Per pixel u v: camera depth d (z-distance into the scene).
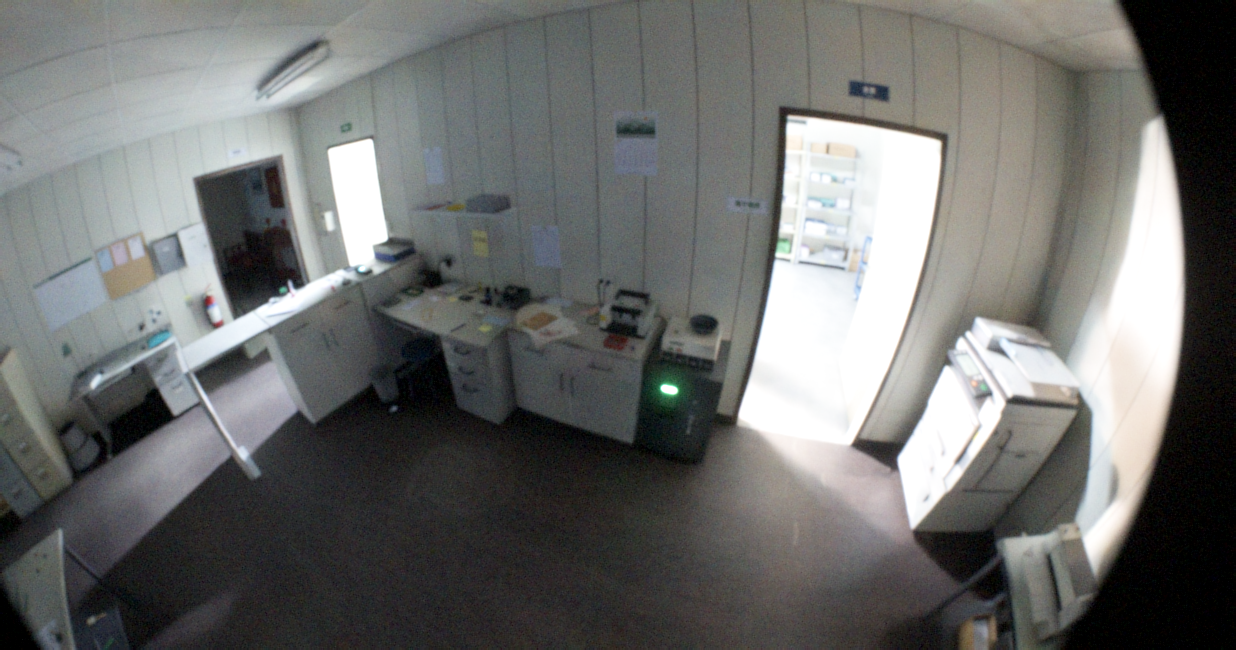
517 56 2.132
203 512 1.469
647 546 1.581
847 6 1.120
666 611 1.216
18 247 0.884
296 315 2.201
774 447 2.058
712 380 1.809
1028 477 0.604
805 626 0.934
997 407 0.754
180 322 2.717
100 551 0.743
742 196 1.815
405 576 1.425
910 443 1.468
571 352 2.163
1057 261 0.735
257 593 1.102
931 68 0.992
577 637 1.145
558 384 2.319
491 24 2.010
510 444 2.369
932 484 1.077
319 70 2.271
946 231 1.226
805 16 1.266
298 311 2.215
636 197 2.128
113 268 1.952
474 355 2.327
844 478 1.663
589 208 2.308
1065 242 0.661
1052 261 0.779
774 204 1.732
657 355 2.071
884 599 0.864
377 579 1.382
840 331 3.188
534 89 2.172
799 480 1.762
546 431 2.473
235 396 2.689
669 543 1.577
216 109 2.282
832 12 1.179
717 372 1.863
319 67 2.187
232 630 0.833
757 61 1.498
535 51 2.062
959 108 0.972
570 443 2.353
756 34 1.439
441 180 2.834
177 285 2.666
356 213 4.047
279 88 2.136
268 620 0.979
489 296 2.659
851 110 1.338
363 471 2.092
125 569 0.770
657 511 1.783
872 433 1.779
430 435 2.449
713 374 1.852
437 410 2.704
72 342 1.504
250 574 1.196
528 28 2.017
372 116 2.973
